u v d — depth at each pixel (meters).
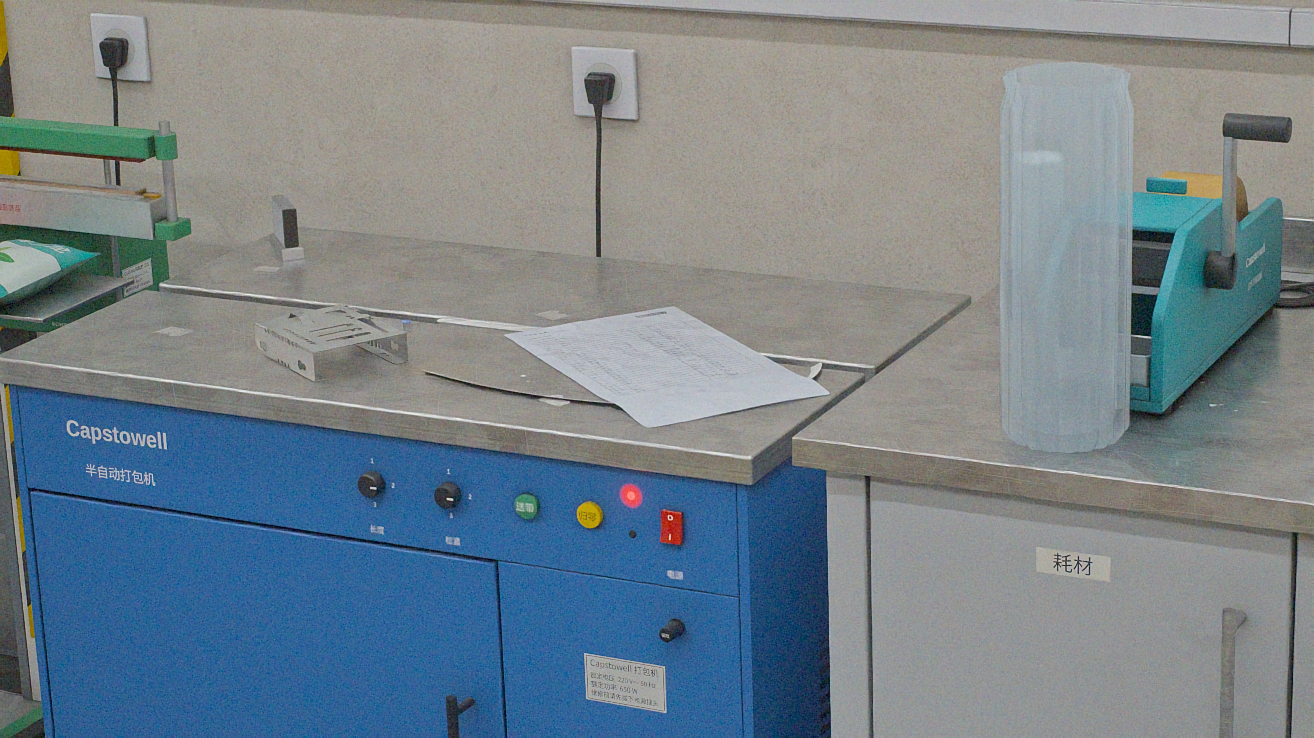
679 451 2.879
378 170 3.743
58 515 3.275
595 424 2.952
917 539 2.778
